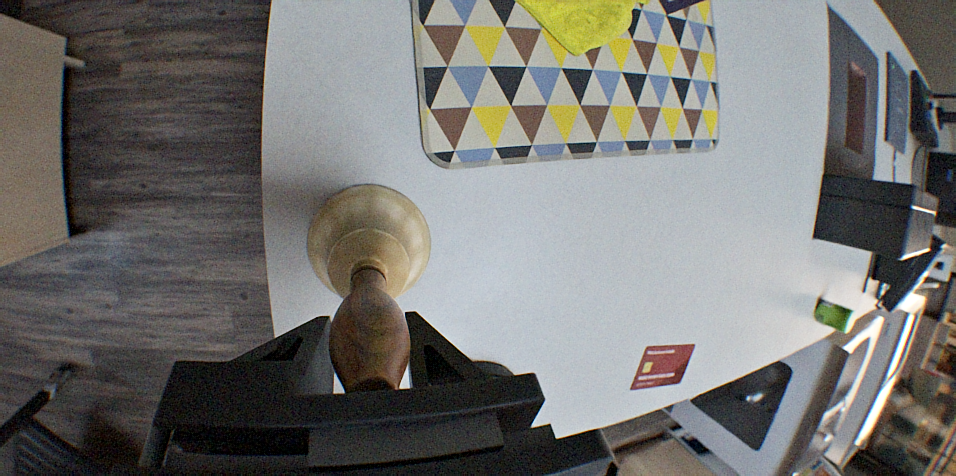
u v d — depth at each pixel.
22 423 0.551
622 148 0.265
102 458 0.909
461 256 0.246
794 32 0.322
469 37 0.213
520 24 0.221
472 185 0.238
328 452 0.058
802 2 0.321
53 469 0.602
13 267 0.704
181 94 0.846
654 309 0.318
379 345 0.086
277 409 0.061
